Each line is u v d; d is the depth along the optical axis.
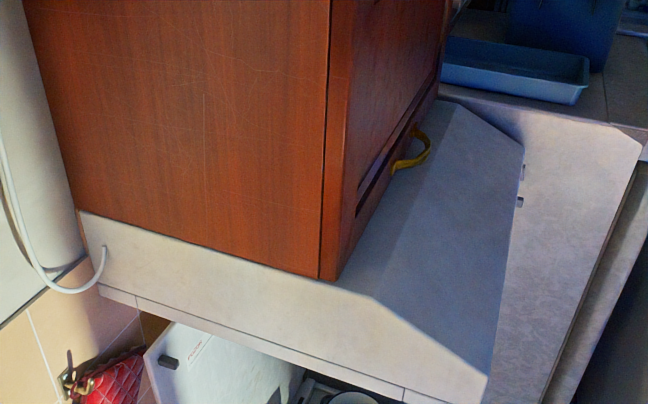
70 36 0.487
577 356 1.093
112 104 0.510
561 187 0.928
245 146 0.475
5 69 0.491
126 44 0.468
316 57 0.407
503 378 1.198
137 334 0.786
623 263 0.955
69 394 0.666
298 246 0.512
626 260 0.950
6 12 0.478
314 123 0.436
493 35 1.210
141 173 0.542
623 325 1.325
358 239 0.566
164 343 0.751
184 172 0.519
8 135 0.510
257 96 0.444
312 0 0.385
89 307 0.670
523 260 1.028
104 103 0.513
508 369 1.179
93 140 0.544
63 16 0.478
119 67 0.484
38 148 0.546
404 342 0.522
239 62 0.434
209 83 0.455
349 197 0.487
